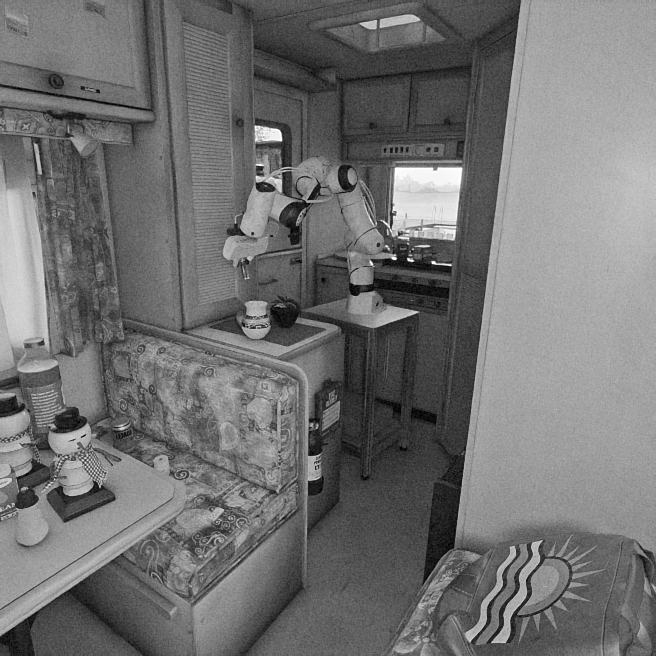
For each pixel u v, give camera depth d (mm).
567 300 975
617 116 859
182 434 1602
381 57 2335
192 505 1377
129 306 1833
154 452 1619
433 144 2669
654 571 839
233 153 1759
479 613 942
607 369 963
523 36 908
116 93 1398
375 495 2127
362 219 2088
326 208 2961
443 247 3104
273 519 1400
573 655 719
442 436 2517
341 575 1686
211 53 1607
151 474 1069
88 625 1476
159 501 980
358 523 1948
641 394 940
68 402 1759
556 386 1026
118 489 1015
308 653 1403
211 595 1211
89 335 1714
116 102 1403
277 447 1389
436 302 2556
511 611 889
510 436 1109
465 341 2230
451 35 1913
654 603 863
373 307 2247
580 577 859
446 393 2451
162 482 1042
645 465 966
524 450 1098
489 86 1955
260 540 1373
